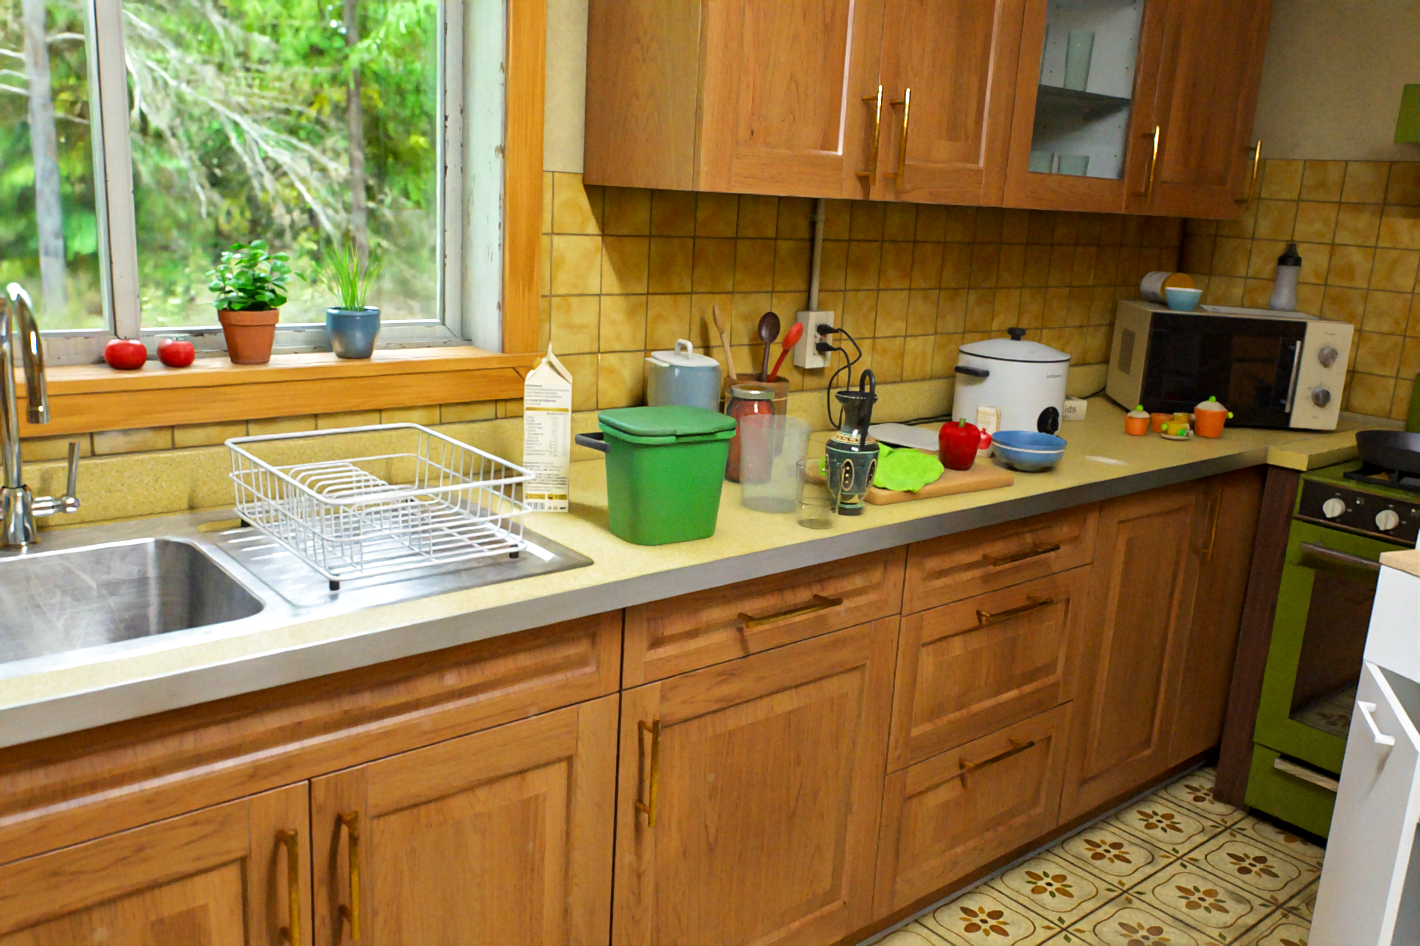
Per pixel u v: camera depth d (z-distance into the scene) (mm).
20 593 1536
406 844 1493
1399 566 1838
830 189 2070
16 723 1128
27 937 1222
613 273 2215
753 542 1779
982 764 2246
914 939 2337
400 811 1485
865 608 1984
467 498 1931
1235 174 2961
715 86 1860
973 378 2629
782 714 1907
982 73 2269
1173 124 2739
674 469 1711
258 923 1382
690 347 2137
